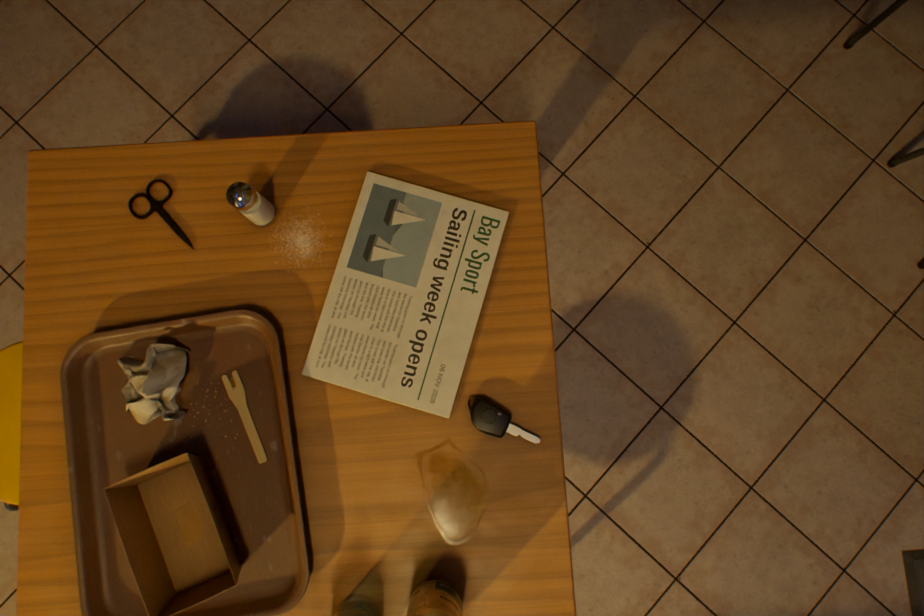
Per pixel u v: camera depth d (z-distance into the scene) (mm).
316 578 695
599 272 1491
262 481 705
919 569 1403
